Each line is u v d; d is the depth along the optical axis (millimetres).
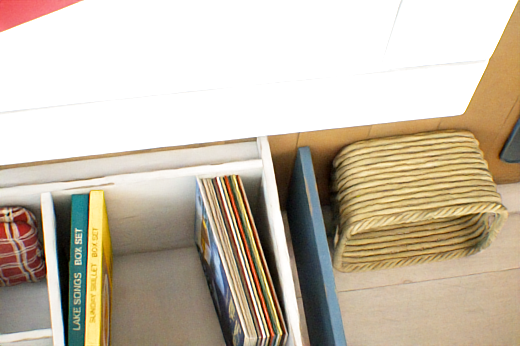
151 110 356
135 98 348
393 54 347
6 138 357
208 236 2102
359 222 2114
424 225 2377
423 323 2391
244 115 369
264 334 1965
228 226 2048
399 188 2142
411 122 2166
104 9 300
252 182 2132
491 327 2398
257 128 379
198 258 2379
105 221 2108
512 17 1856
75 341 1939
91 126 359
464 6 327
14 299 2313
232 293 1974
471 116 2183
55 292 1950
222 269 2022
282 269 1997
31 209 2086
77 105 346
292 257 2434
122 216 2183
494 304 2420
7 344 1919
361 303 2401
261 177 2119
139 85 340
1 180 2062
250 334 1960
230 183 2082
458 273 2445
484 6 329
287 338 2013
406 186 2147
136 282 2347
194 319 2323
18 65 318
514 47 1952
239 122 373
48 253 1978
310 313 2269
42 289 2326
